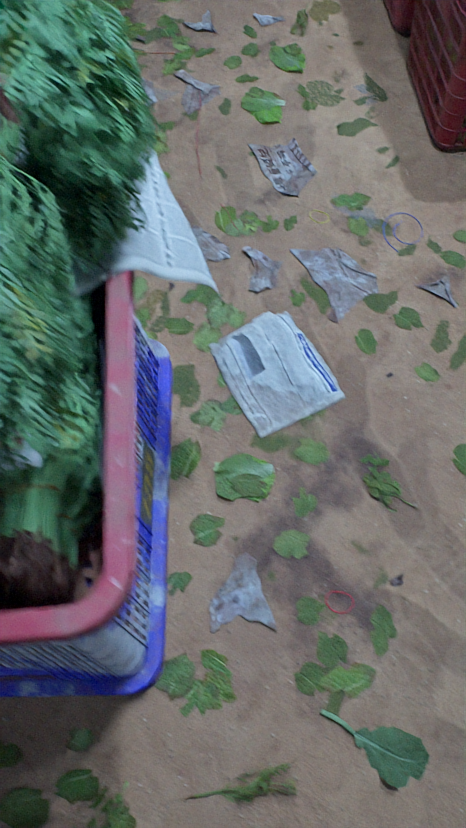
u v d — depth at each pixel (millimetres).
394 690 1071
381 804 996
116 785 1011
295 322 1417
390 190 1599
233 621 1124
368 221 1552
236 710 1059
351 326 1411
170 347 1389
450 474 1248
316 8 1953
